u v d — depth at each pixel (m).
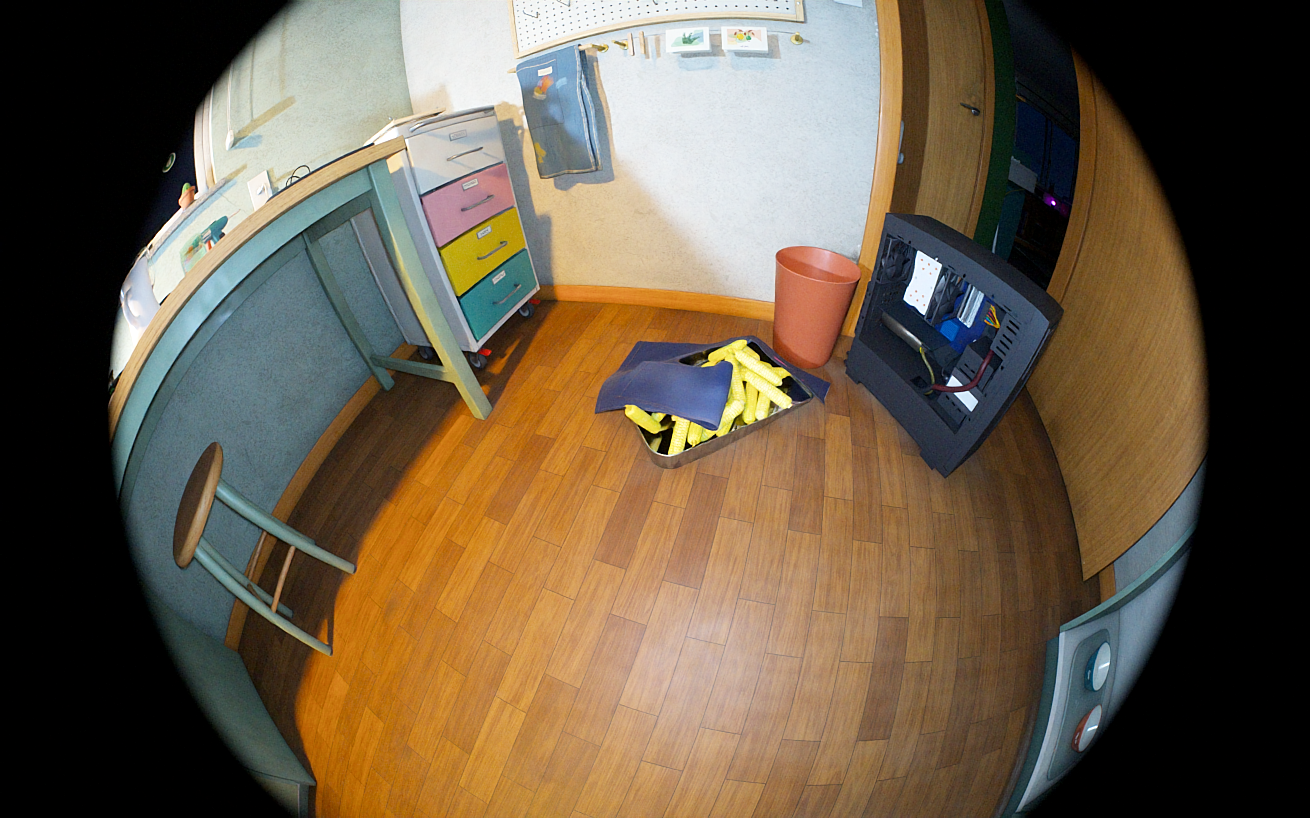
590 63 0.620
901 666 0.393
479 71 0.644
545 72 0.598
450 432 0.870
